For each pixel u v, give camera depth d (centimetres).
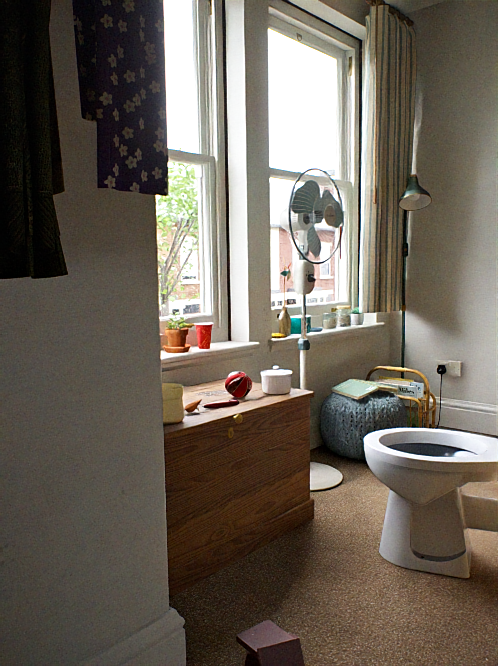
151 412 130.2
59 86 108.9
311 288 260.7
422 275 358.0
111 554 124.5
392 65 320.9
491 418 336.2
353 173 356.7
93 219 116.1
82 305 115.5
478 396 342.2
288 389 218.4
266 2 268.6
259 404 201.9
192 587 179.7
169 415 176.3
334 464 290.2
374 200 319.7
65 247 111.9
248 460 198.1
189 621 162.4
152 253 127.6
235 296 277.3
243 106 263.2
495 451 182.1
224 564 190.6
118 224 120.5
